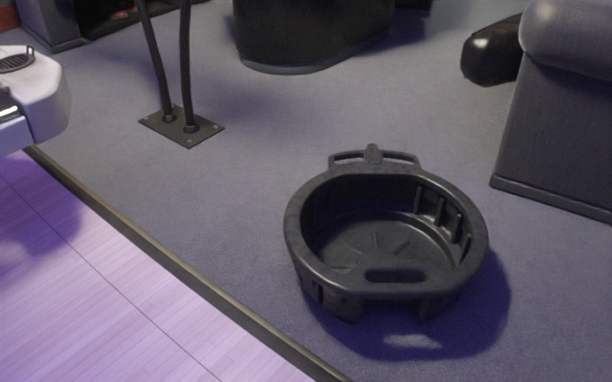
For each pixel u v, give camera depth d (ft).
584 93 3.651
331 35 6.493
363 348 3.199
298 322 3.376
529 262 3.809
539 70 3.753
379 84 6.413
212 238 4.062
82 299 3.485
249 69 6.809
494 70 4.242
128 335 3.241
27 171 4.818
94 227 4.134
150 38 5.043
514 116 4.079
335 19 6.409
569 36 3.350
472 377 2.996
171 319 3.363
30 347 3.118
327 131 5.443
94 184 4.663
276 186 4.637
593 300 3.465
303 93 6.196
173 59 7.151
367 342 3.237
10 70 3.568
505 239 4.031
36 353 3.082
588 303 3.444
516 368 3.033
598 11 3.244
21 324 3.271
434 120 5.650
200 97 6.129
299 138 5.325
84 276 3.671
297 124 5.568
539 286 3.600
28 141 3.292
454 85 6.416
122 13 8.359
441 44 7.631
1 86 3.239
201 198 4.491
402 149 5.150
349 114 5.755
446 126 5.541
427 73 6.714
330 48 6.600
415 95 6.163
